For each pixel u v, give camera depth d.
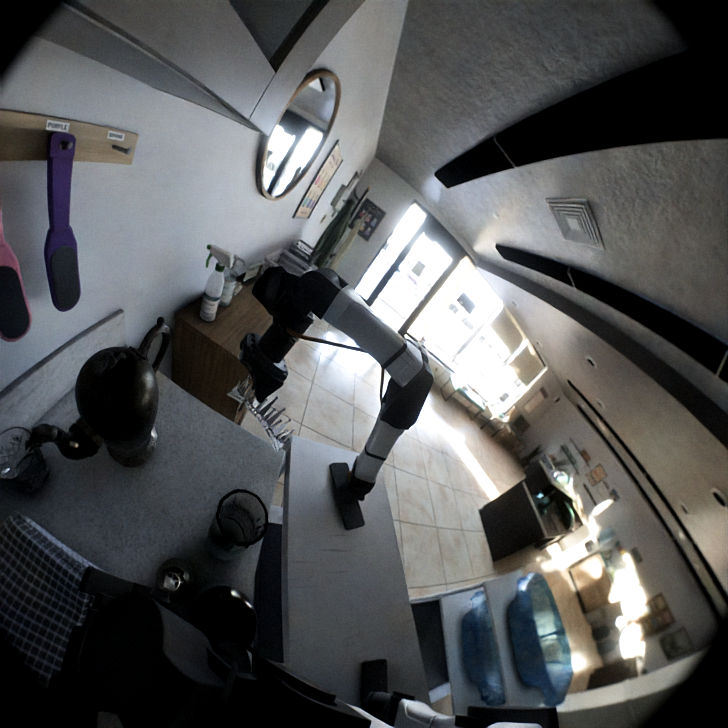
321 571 0.381
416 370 0.344
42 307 0.118
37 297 0.105
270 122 0.181
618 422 1.552
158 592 0.099
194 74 0.064
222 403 0.741
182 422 0.376
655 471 0.934
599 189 0.490
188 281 0.568
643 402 0.853
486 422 4.644
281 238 1.315
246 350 0.351
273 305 0.337
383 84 0.863
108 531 0.152
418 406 0.358
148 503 0.231
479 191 1.518
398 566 0.487
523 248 1.685
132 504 0.208
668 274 0.355
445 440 3.118
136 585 0.082
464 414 4.599
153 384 0.236
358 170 2.256
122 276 0.284
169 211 0.331
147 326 0.446
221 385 0.694
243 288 0.893
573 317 1.438
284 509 0.478
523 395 4.939
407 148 1.743
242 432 0.470
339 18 0.104
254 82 0.114
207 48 0.055
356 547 0.475
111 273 0.250
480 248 2.837
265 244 1.101
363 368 3.054
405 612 0.381
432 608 0.981
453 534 1.772
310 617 0.287
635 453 1.348
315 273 0.309
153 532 0.207
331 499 0.546
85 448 0.132
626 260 0.586
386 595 0.402
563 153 0.499
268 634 0.466
